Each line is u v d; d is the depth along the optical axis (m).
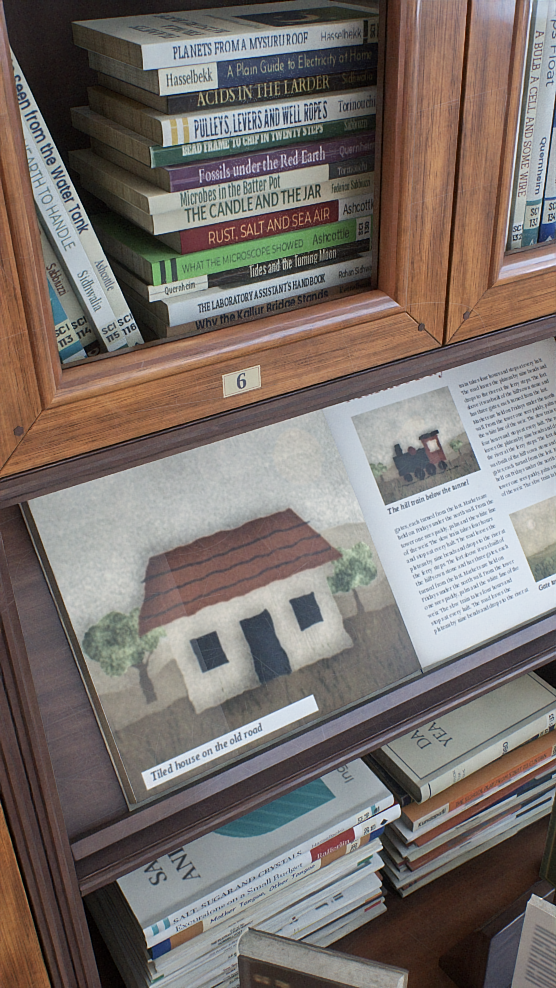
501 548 0.921
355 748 0.835
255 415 0.607
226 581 0.811
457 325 0.663
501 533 0.925
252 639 0.809
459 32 0.556
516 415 0.960
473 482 0.924
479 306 0.666
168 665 0.778
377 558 0.876
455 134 0.588
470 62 0.569
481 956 0.925
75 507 0.776
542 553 0.938
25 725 0.625
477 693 0.893
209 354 0.567
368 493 0.883
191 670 0.785
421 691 0.848
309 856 0.926
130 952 0.953
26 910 0.712
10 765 0.633
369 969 0.779
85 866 0.738
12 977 0.739
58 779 0.741
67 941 0.755
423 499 0.900
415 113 0.564
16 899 0.700
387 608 0.866
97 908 1.027
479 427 0.940
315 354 0.610
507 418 0.955
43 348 0.510
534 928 0.867
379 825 0.962
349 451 0.885
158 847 0.758
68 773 0.745
